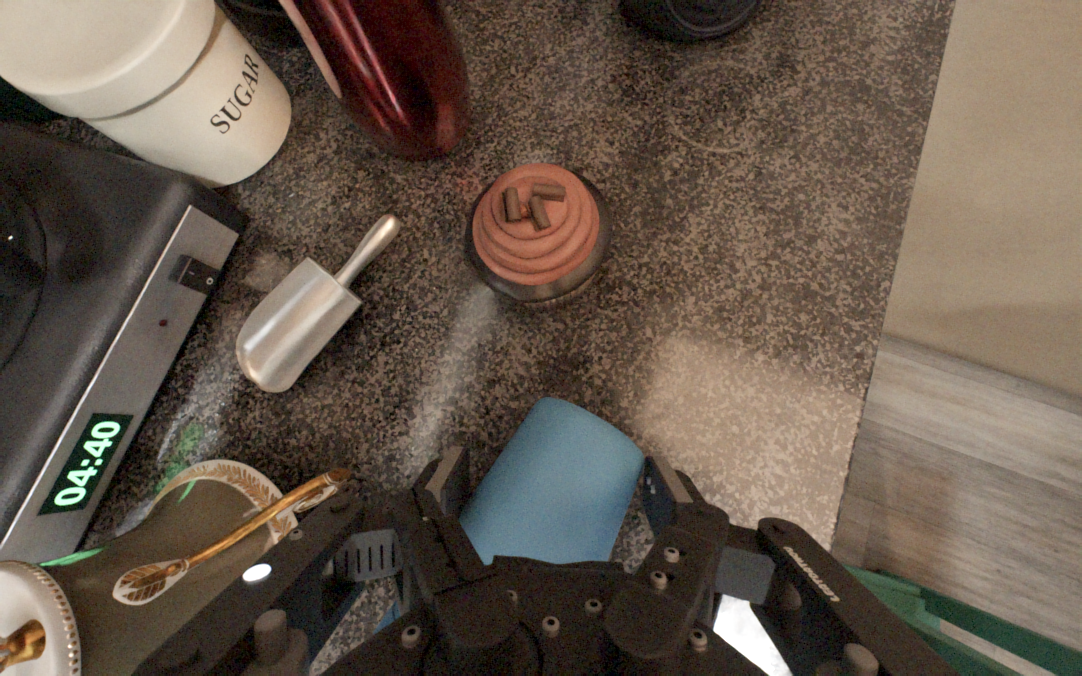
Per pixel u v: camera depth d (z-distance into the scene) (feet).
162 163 0.744
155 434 0.710
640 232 0.722
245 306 0.753
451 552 0.297
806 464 0.612
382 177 0.794
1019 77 1.504
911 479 3.265
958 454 3.279
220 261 0.739
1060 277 2.272
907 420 3.368
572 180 0.566
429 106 0.661
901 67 0.755
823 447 0.616
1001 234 2.158
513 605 0.240
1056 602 2.999
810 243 0.692
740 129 0.753
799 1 0.808
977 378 3.398
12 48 0.608
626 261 0.712
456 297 0.722
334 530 0.345
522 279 0.575
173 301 0.681
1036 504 3.154
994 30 1.409
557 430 0.495
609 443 0.486
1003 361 3.238
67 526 0.628
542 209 0.517
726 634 0.570
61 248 0.638
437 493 0.423
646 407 0.651
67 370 0.592
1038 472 3.203
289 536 0.335
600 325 0.689
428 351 0.703
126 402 0.657
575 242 0.550
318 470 0.671
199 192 0.679
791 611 0.359
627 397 0.657
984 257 2.343
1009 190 1.918
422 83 0.626
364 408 0.689
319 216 0.785
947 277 2.605
